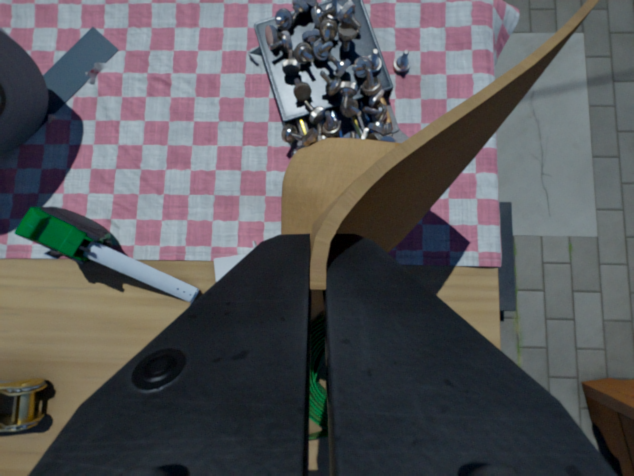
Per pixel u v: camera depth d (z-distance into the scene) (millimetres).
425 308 63
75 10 374
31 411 315
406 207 151
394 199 128
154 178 353
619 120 1120
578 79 1139
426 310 62
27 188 355
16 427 302
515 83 109
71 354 336
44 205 353
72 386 333
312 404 300
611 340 1045
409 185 123
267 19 339
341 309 62
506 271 993
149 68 366
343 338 55
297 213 296
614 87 1133
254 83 360
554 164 1109
